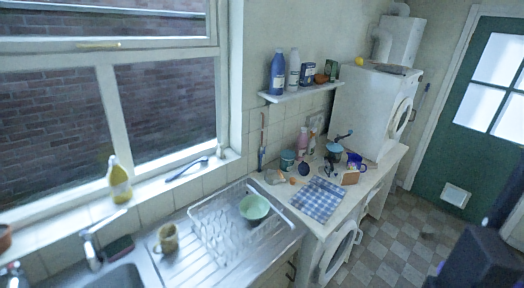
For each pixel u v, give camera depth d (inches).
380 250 80.15
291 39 53.18
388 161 68.84
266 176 55.17
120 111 37.16
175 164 47.93
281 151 60.12
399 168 111.02
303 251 50.01
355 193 54.96
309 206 49.69
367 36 79.81
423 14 90.07
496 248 27.27
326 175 59.72
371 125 64.60
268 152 61.34
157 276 34.74
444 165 97.33
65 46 30.52
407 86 61.35
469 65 83.70
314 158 65.49
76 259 35.13
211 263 37.42
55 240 31.91
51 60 29.46
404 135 105.80
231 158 52.64
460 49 84.05
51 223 34.11
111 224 37.20
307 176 59.20
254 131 54.47
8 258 29.22
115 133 37.74
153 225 42.48
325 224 46.02
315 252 47.70
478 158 88.43
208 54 44.82
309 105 68.06
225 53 47.47
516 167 29.76
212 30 44.55
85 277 33.79
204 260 37.76
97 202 38.28
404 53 79.85
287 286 53.91
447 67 88.44
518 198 30.09
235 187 53.38
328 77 59.96
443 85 90.23
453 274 31.36
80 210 36.59
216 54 46.06
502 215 31.53
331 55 67.87
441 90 91.08
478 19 79.15
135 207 39.21
